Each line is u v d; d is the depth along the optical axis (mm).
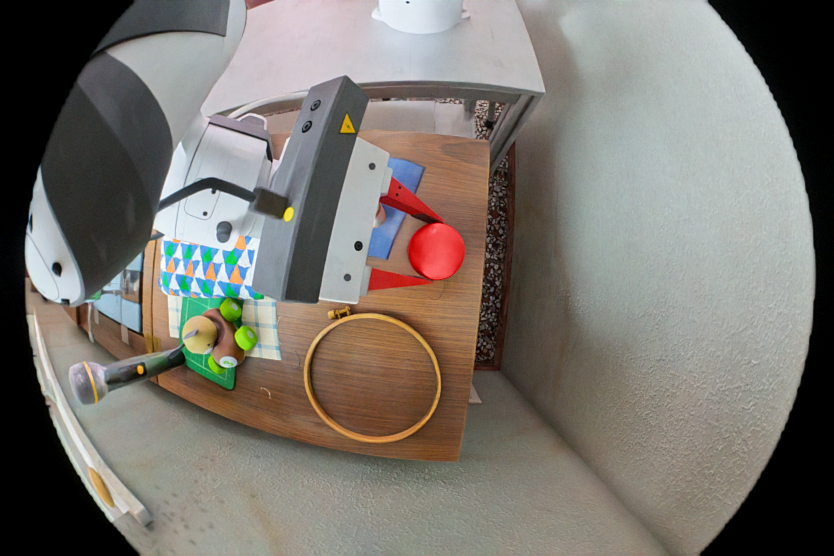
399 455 344
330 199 138
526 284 869
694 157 211
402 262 351
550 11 545
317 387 346
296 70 378
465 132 977
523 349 826
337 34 381
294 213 123
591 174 500
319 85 133
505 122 499
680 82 191
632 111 331
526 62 379
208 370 342
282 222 126
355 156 210
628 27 251
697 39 101
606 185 446
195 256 316
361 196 219
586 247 524
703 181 202
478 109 1132
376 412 346
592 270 495
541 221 779
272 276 124
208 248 318
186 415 370
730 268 165
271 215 119
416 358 348
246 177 144
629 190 375
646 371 300
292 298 125
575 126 551
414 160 355
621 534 170
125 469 133
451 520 272
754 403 83
